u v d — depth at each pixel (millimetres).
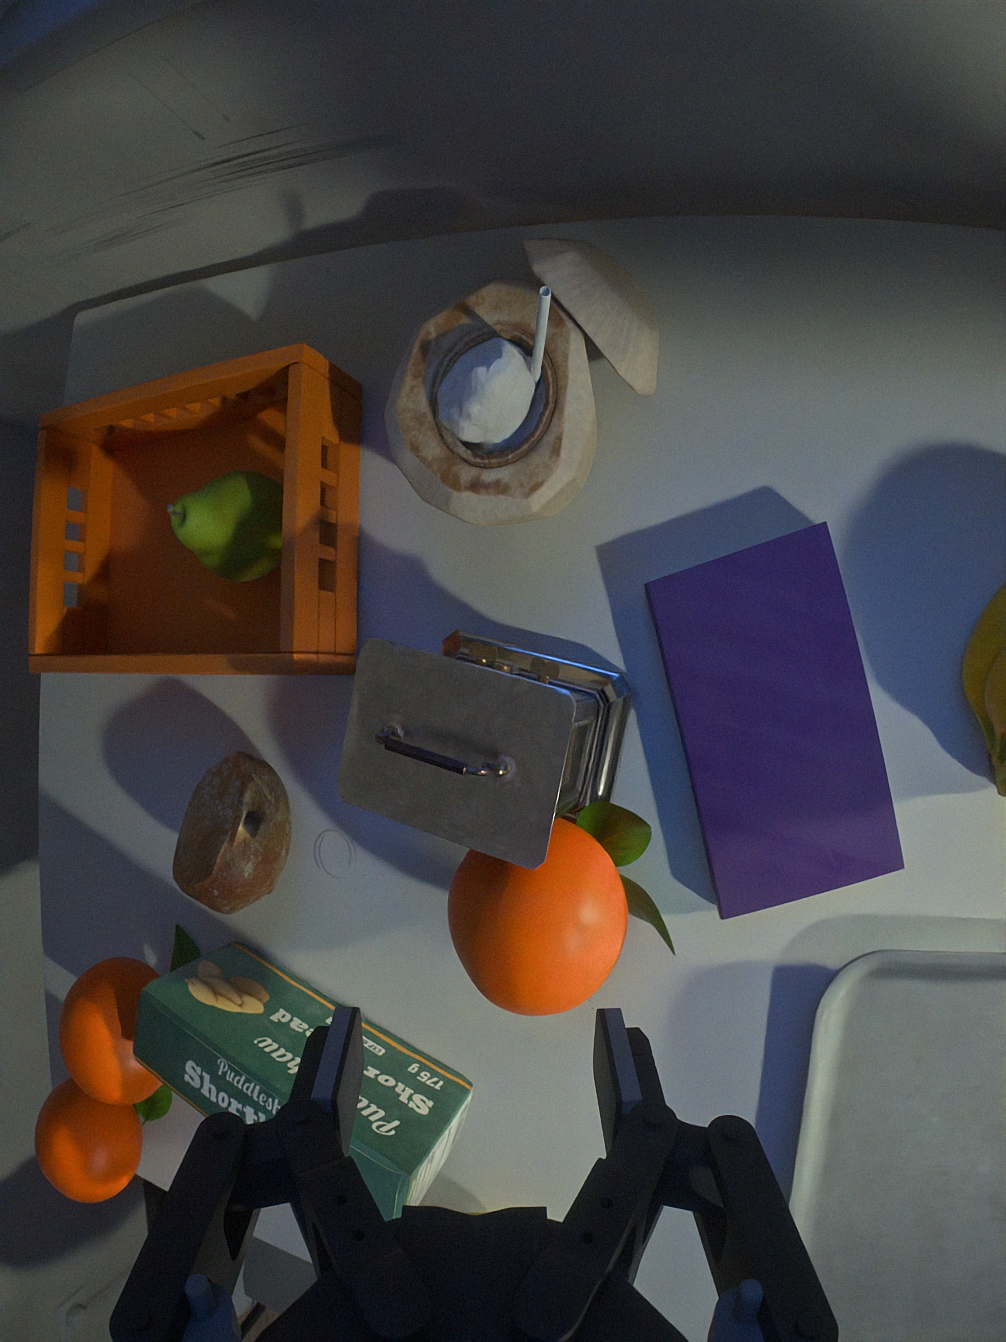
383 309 496
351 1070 185
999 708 334
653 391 405
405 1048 486
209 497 435
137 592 559
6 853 1102
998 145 318
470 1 295
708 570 406
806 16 273
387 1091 435
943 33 257
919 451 384
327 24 311
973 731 376
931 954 367
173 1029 428
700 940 429
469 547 476
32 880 1158
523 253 462
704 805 408
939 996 378
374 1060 460
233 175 444
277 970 519
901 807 390
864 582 397
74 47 269
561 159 418
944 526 381
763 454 415
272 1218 538
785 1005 412
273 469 514
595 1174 138
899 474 389
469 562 476
